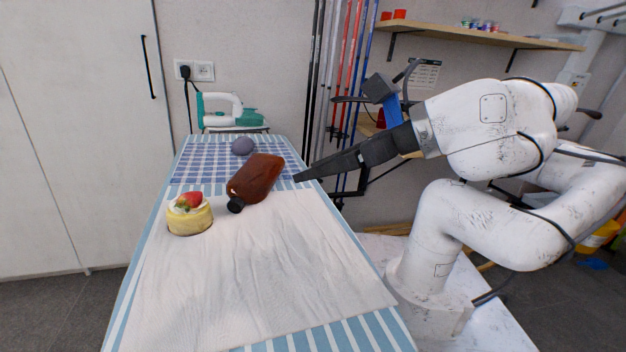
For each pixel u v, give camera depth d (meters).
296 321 0.314
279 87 1.178
